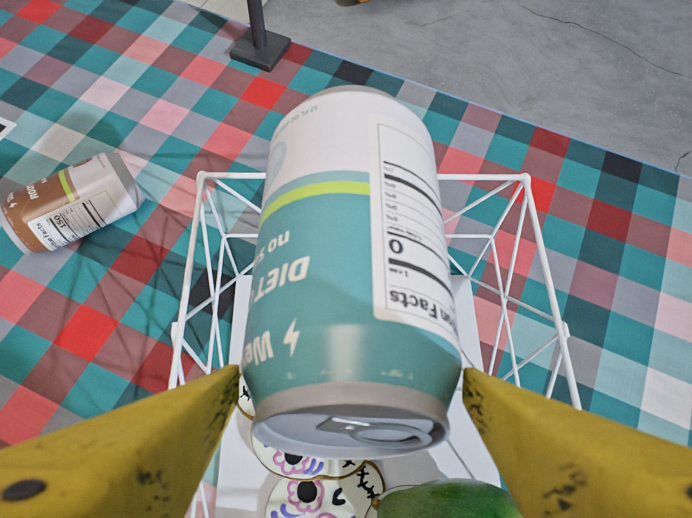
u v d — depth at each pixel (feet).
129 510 0.232
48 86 2.034
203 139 1.934
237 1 5.455
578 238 1.783
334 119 0.549
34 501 0.188
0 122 1.938
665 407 1.515
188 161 1.882
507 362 1.563
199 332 1.574
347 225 0.462
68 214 1.558
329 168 0.507
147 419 0.289
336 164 0.509
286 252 0.468
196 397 0.351
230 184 1.840
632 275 1.721
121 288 1.634
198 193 1.132
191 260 1.055
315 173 0.509
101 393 1.477
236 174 1.161
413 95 2.080
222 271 1.675
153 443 0.266
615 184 1.901
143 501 0.248
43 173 1.834
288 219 0.492
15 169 1.838
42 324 1.568
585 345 1.598
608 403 1.514
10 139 1.902
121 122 1.959
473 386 0.447
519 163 1.932
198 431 0.345
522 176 1.186
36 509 0.183
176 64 2.117
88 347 1.540
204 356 1.539
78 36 2.175
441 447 1.421
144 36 2.189
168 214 1.771
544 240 1.775
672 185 1.908
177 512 0.302
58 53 2.123
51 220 1.541
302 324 0.413
